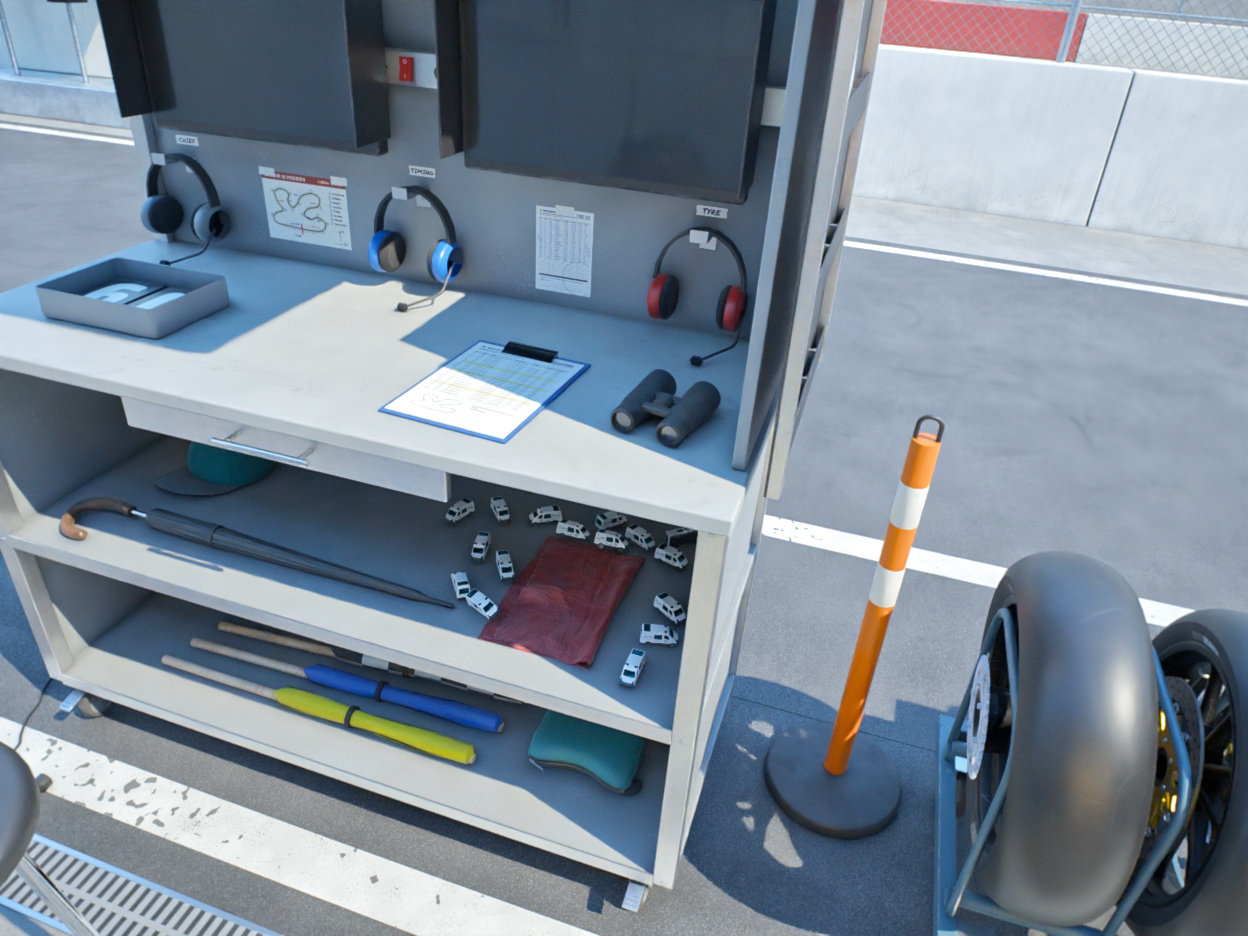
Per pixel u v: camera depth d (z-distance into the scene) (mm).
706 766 1845
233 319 1628
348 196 1815
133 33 1698
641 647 1584
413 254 1833
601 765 1763
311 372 1452
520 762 1826
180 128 1776
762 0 1263
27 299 1659
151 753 1967
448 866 1772
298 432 1314
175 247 1970
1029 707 1290
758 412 1267
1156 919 1370
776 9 1399
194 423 1437
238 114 1717
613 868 1640
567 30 1444
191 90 1724
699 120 1447
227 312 1656
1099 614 1320
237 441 1425
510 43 1483
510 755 1840
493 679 1489
